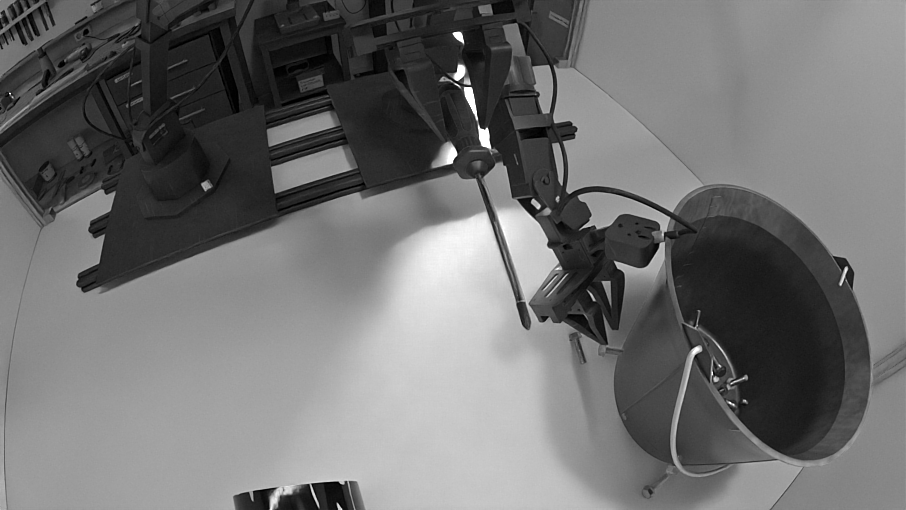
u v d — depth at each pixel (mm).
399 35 249
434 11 259
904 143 246
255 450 412
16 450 324
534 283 564
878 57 237
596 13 810
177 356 475
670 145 775
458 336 514
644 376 359
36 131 1567
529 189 381
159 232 563
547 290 411
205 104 1754
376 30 2213
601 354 462
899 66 206
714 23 522
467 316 531
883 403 277
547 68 971
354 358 492
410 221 627
